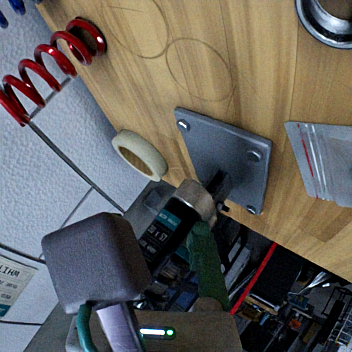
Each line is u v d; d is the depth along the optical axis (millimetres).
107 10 152
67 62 170
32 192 332
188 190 198
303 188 192
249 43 113
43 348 487
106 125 409
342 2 61
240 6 96
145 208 643
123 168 496
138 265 59
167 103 226
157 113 257
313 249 282
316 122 127
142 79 215
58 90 183
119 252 52
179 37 141
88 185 433
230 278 3997
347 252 222
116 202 523
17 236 330
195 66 158
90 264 51
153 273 179
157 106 244
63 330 541
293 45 96
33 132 296
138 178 553
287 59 106
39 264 392
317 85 106
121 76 234
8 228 310
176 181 431
